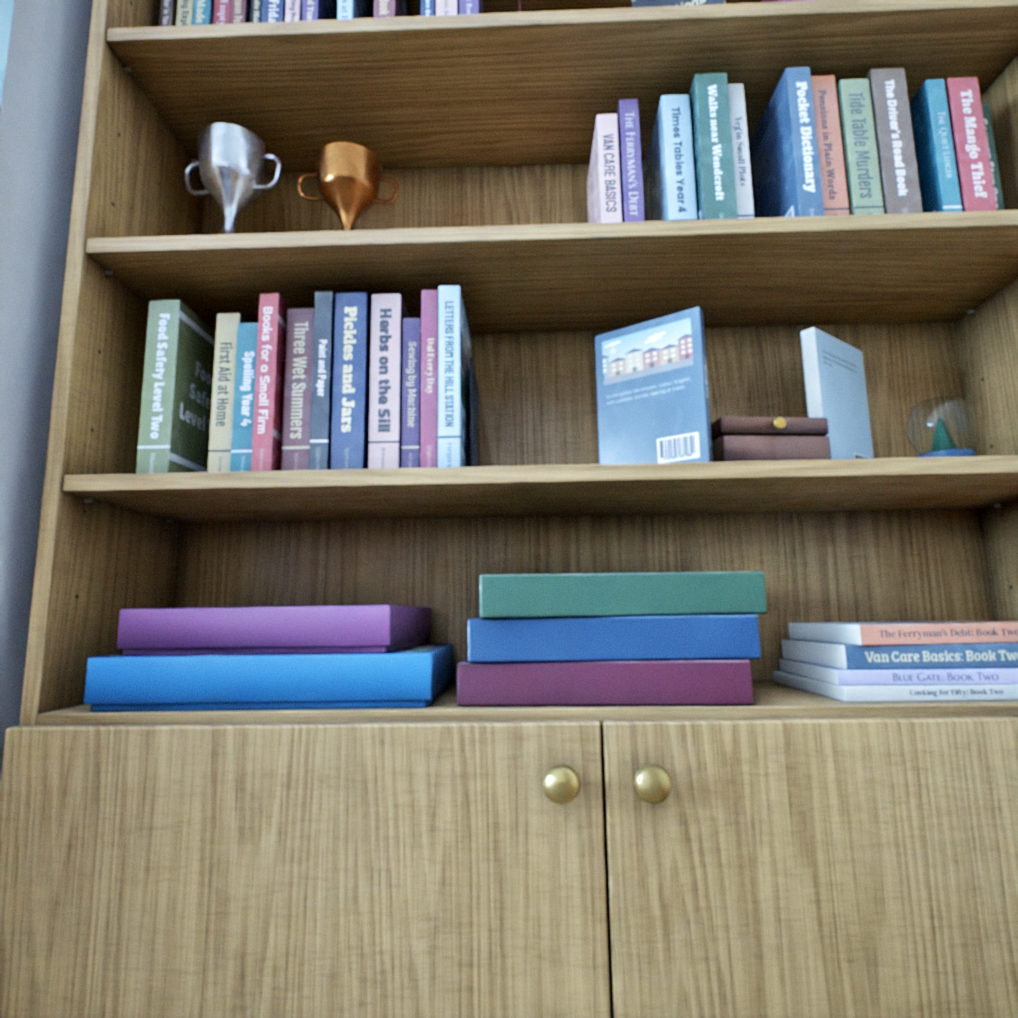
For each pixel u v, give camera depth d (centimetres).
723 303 90.7
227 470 78.1
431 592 93.4
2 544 70.5
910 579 91.7
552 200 102.7
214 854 62.6
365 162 88.7
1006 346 87.3
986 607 90.8
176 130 95.3
